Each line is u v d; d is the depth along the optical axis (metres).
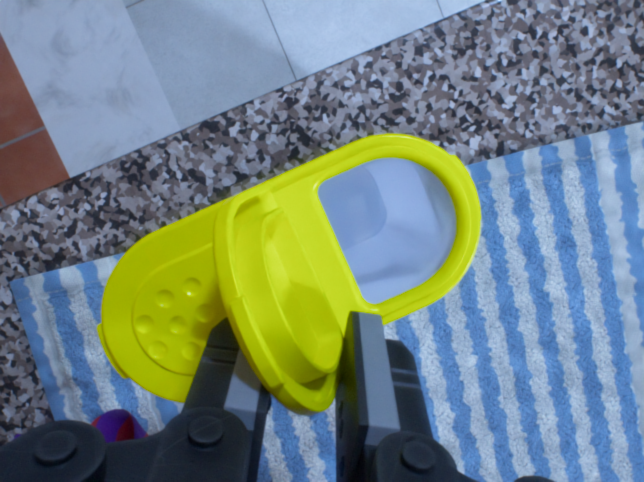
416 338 0.242
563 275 0.242
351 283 0.132
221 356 0.099
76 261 0.235
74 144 1.078
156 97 1.074
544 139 0.238
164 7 1.053
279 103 0.231
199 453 0.071
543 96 0.235
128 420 0.221
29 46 1.051
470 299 0.241
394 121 0.234
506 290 0.242
